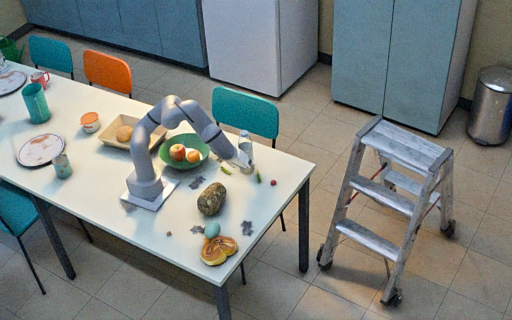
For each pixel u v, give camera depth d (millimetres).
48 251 3359
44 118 2905
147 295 3159
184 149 2651
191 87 4330
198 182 2599
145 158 2389
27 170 2694
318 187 3644
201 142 2710
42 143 2805
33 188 2614
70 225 3483
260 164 2673
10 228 2796
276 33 3743
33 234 3444
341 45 3726
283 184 2591
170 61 4535
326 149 3863
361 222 3464
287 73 4123
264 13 3653
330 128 3998
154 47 4404
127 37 4470
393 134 2794
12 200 2981
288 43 3945
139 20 4263
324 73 4418
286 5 3695
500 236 3394
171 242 2395
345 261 3288
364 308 3096
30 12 4842
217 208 2445
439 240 3377
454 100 3963
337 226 3057
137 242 2398
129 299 3143
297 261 3291
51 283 3213
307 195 2791
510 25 3482
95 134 2841
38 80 3043
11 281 3225
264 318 3065
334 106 4153
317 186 3650
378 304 3110
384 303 3039
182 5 3946
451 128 4007
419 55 3482
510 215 3498
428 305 3102
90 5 4400
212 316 3074
